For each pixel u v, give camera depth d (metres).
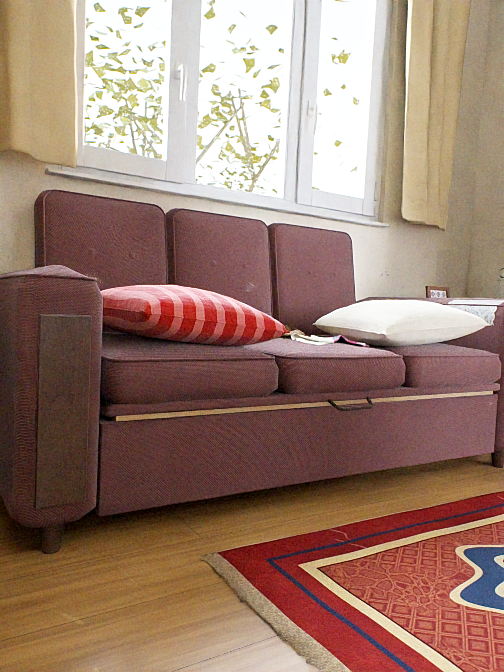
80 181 1.944
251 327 1.364
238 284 2.089
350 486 1.659
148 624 0.910
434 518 1.421
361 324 1.766
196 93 2.183
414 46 2.592
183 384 1.219
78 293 1.081
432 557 1.195
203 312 1.283
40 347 1.044
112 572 1.075
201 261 2.028
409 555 1.199
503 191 2.915
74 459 1.094
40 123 1.783
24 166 1.846
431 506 1.508
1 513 1.339
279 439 1.400
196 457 1.278
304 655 0.847
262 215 2.351
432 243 2.920
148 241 1.930
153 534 1.255
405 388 1.625
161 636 0.879
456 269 3.036
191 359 1.232
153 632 0.889
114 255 1.841
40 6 1.755
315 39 2.437
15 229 1.846
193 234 2.031
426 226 2.886
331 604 0.986
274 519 1.375
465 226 3.048
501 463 1.943
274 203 2.414
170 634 0.885
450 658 0.852
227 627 0.911
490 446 1.867
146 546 1.193
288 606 0.972
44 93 1.782
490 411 1.853
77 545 1.184
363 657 0.843
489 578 1.115
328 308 2.323
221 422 1.306
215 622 0.924
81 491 1.106
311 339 1.593
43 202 1.777
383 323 1.670
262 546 1.206
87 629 0.890
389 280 2.775
